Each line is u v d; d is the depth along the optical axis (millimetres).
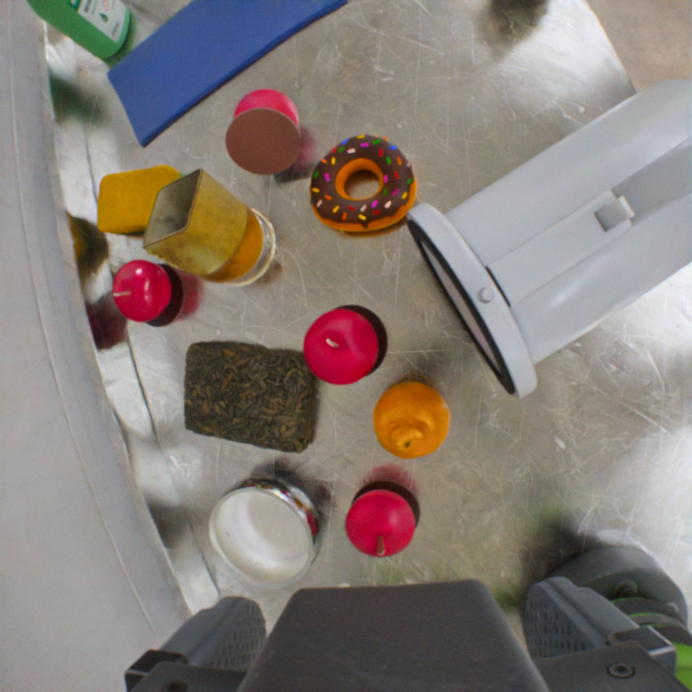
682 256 231
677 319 339
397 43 382
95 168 472
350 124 399
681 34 984
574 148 241
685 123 205
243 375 413
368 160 367
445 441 397
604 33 333
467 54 368
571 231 215
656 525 351
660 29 1000
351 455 419
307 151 410
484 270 228
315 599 54
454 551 401
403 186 356
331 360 353
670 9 982
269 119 348
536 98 356
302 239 417
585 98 345
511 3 352
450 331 391
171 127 444
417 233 277
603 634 70
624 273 230
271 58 413
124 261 466
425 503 405
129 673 68
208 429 427
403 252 396
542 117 357
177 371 457
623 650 55
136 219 415
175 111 436
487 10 358
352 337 352
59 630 304
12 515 309
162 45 436
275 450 436
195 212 321
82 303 413
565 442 371
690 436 340
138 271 398
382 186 364
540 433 376
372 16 385
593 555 358
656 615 271
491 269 227
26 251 412
